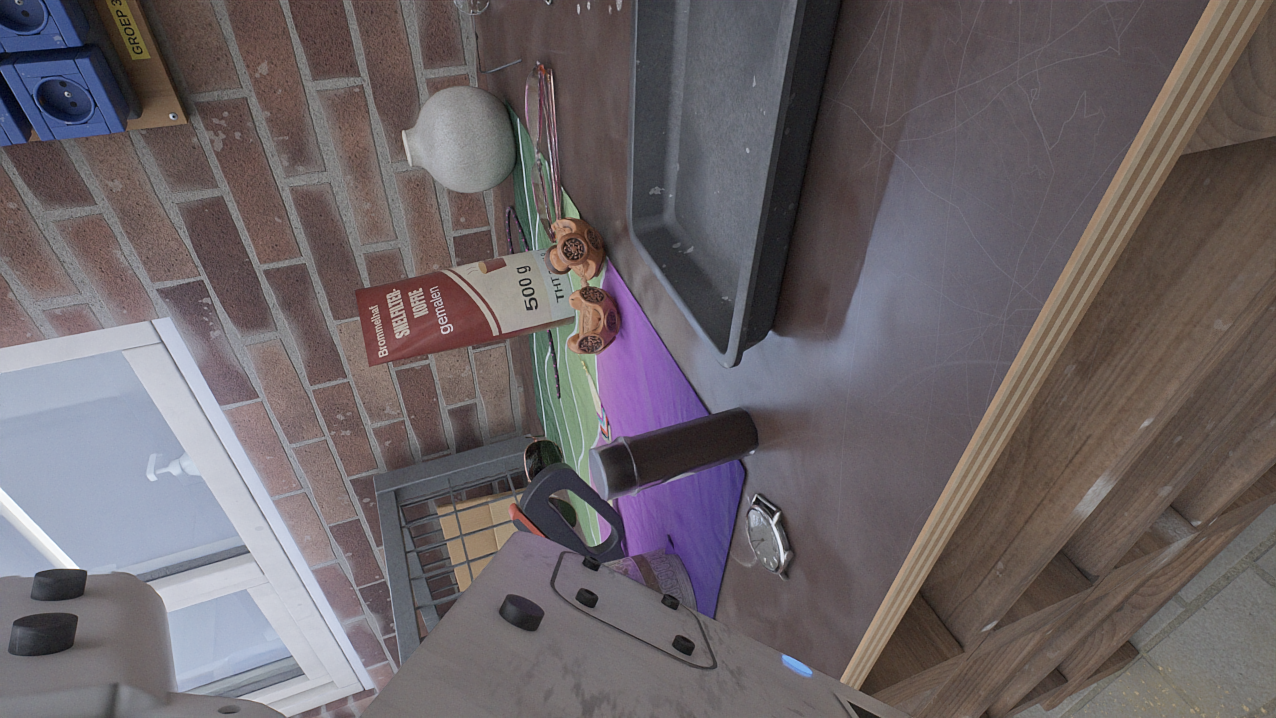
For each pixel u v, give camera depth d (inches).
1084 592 18.82
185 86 28.76
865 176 8.74
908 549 9.73
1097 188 5.95
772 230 10.13
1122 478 17.32
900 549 9.91
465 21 31.26
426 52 31.47
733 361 11.47
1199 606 30.52
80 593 2.48
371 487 48.11
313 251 35.49
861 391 9.90
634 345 19.53
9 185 28.63
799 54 8.38
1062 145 6.16
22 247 30.28
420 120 27.36
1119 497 17.53
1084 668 31.45
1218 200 9.84
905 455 9.30
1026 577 15.32
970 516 16.14
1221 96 6.85
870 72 8.22
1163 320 10.95
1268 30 6.48
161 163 30.25
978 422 7.90
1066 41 5.91
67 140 28.40
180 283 33.93
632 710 2.30
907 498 9.48
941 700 26.73
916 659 17.15
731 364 11.56
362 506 48.99
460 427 47.67
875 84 8.19
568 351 28.38
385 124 32.81
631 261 18.26
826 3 8.14
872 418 9.81
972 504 15.98
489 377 45.72
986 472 8.79
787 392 11.96
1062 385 12.97
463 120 26.67
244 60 28.97
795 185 9.81
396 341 23.75
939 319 8.10
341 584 53.70
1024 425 14.03
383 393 43.18
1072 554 19.31
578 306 20.62
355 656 62.28
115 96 25.99
